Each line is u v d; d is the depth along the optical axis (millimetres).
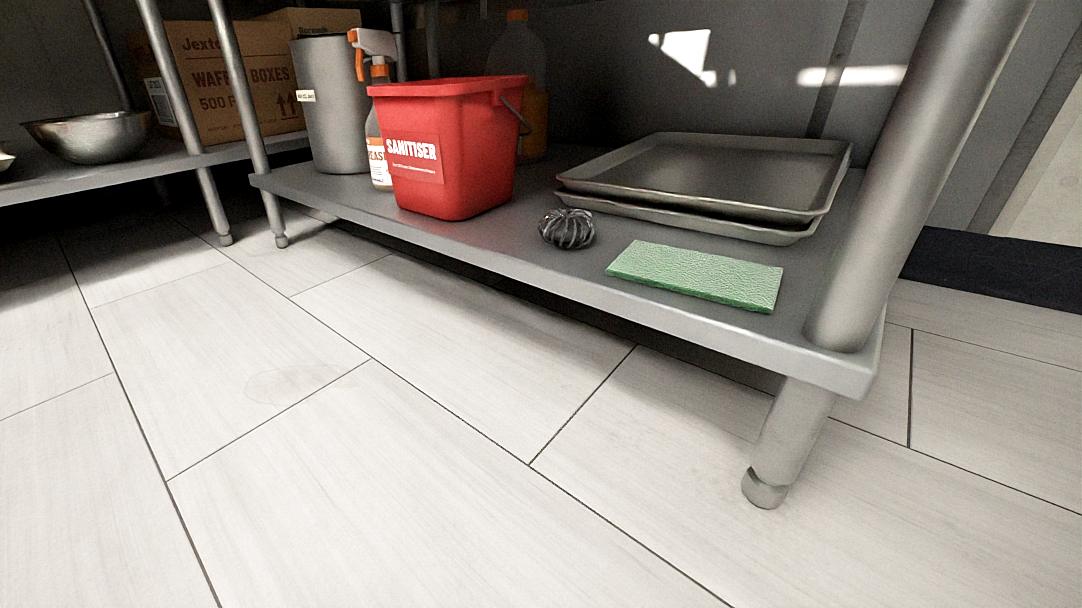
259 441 535
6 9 1206
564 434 514
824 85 771
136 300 904
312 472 488
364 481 473
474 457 492
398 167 654
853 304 302
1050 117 617
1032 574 353
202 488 478
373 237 1148
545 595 362
